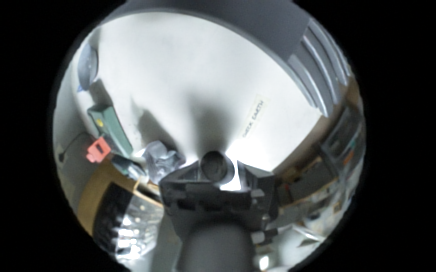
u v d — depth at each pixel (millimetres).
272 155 167
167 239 1041
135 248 154
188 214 52
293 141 138
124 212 198
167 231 1182
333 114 627
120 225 148
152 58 77
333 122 698
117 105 119
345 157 405
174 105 117
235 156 175
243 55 72
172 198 59
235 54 73
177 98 111
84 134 186
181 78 94
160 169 150
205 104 114
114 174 286
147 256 447
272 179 70
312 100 71
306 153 1201
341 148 598
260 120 120
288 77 76
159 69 86
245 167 102
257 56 70
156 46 68
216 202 56
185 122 134
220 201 56
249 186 85
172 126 141
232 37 61
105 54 56
